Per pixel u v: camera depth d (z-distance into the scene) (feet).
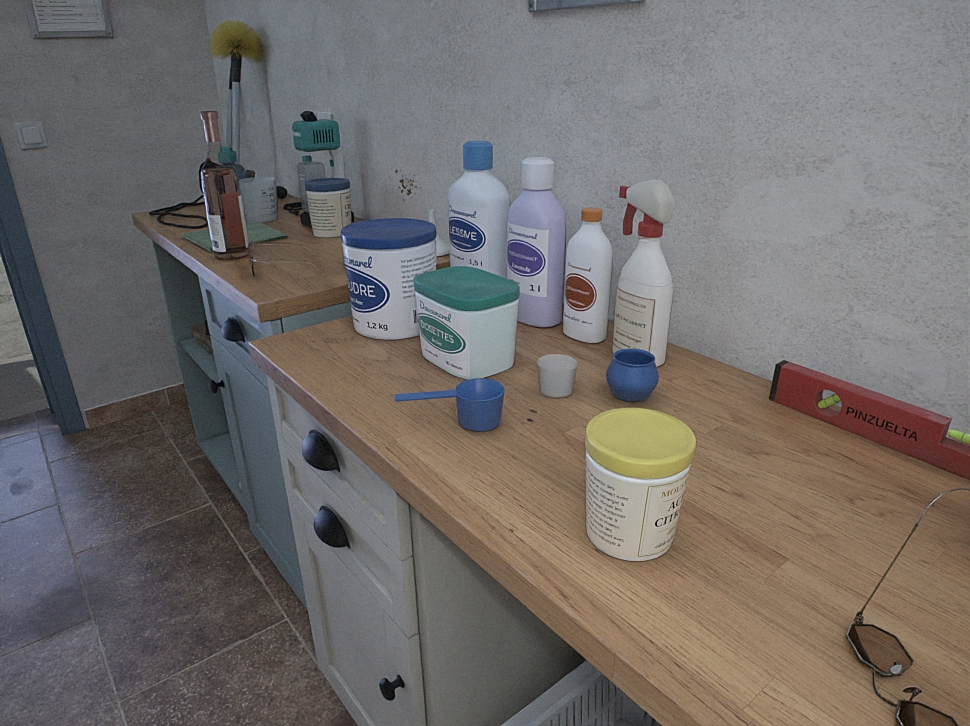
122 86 7.212
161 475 7.245
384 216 5.416
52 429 8.185
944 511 2.051
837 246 2.579
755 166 2.762
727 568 1.842
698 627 1.649
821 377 2.571
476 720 3.377
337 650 4.063
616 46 3.151
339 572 3.463
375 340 3.402
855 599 1.721
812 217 2.628
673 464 1.713
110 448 7.766
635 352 2.821
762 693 1.466
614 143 3.328
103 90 7.109
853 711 1.415
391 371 3.058
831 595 1.737
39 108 6.792
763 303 2.911
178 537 6.279
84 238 7.487
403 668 3.074
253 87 6.918
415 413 2.690
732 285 3.012
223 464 6.753
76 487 7.033
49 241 7.270
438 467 2.329
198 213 5.973
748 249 2.897
